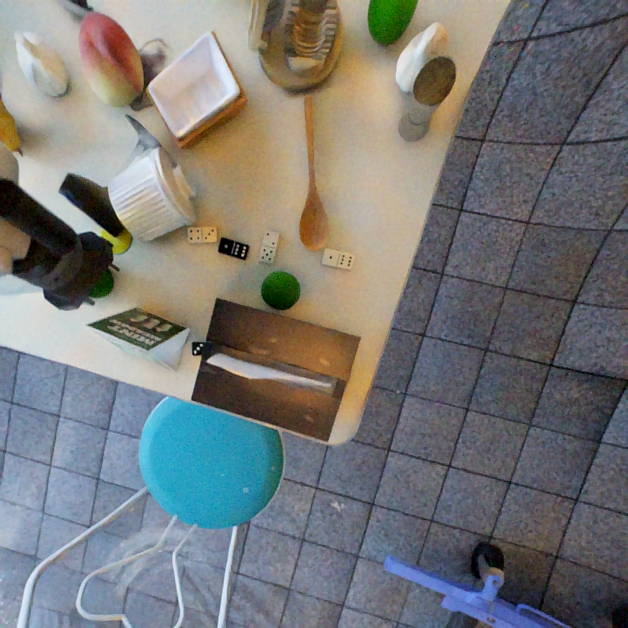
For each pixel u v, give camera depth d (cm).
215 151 63.0
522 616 130.3
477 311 130.1
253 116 61.7
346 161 60.6
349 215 61.5
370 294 62.4
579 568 135.3
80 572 161.6
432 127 58.6
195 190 60.0
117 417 151.4
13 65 65.8
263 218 63.2
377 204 60.8
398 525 141.7
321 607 149.2
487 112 123.6
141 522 155.3
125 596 160.1
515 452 133.6
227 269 64.9
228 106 58.7
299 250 63.1
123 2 62.6
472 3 56.9
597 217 123.1
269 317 50.0
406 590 144.0
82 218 67.2
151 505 153.7
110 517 91.8
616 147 121.4
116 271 64.7
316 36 57.7
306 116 59.6
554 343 128.2
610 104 120.8
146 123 64.0
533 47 121.4
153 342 57.3
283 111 61.0
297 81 58.9
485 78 122.9
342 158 60.7
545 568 136.7
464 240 128.2
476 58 57.2
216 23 61.0
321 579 147.9
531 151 123.2
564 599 137.1
